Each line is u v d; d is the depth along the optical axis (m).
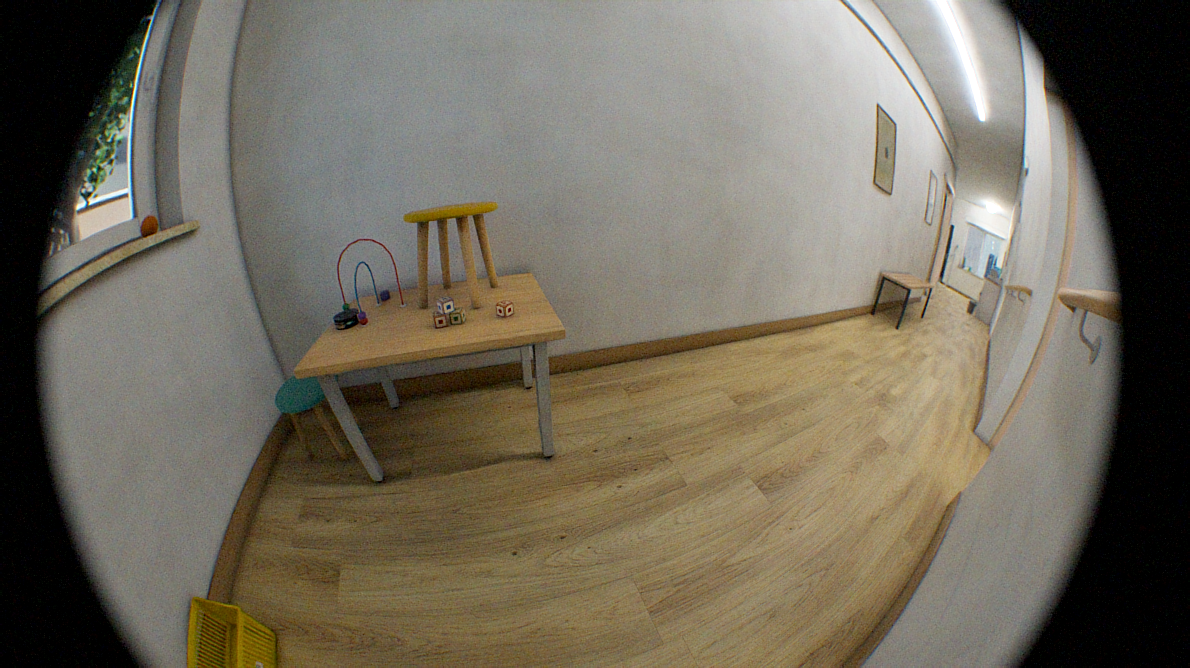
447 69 0.708
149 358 0.254
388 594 0.522
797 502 0.756
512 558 0.670
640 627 0.509
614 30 0.766
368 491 0.791
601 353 1.427
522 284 1.018
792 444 0.976
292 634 0.316
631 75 0.879
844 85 1.043
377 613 0.468
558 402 1.234
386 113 0.717
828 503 0.724
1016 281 0.781
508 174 0.961
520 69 0.780
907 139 1.396
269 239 0.738
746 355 1.551
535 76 0.807
